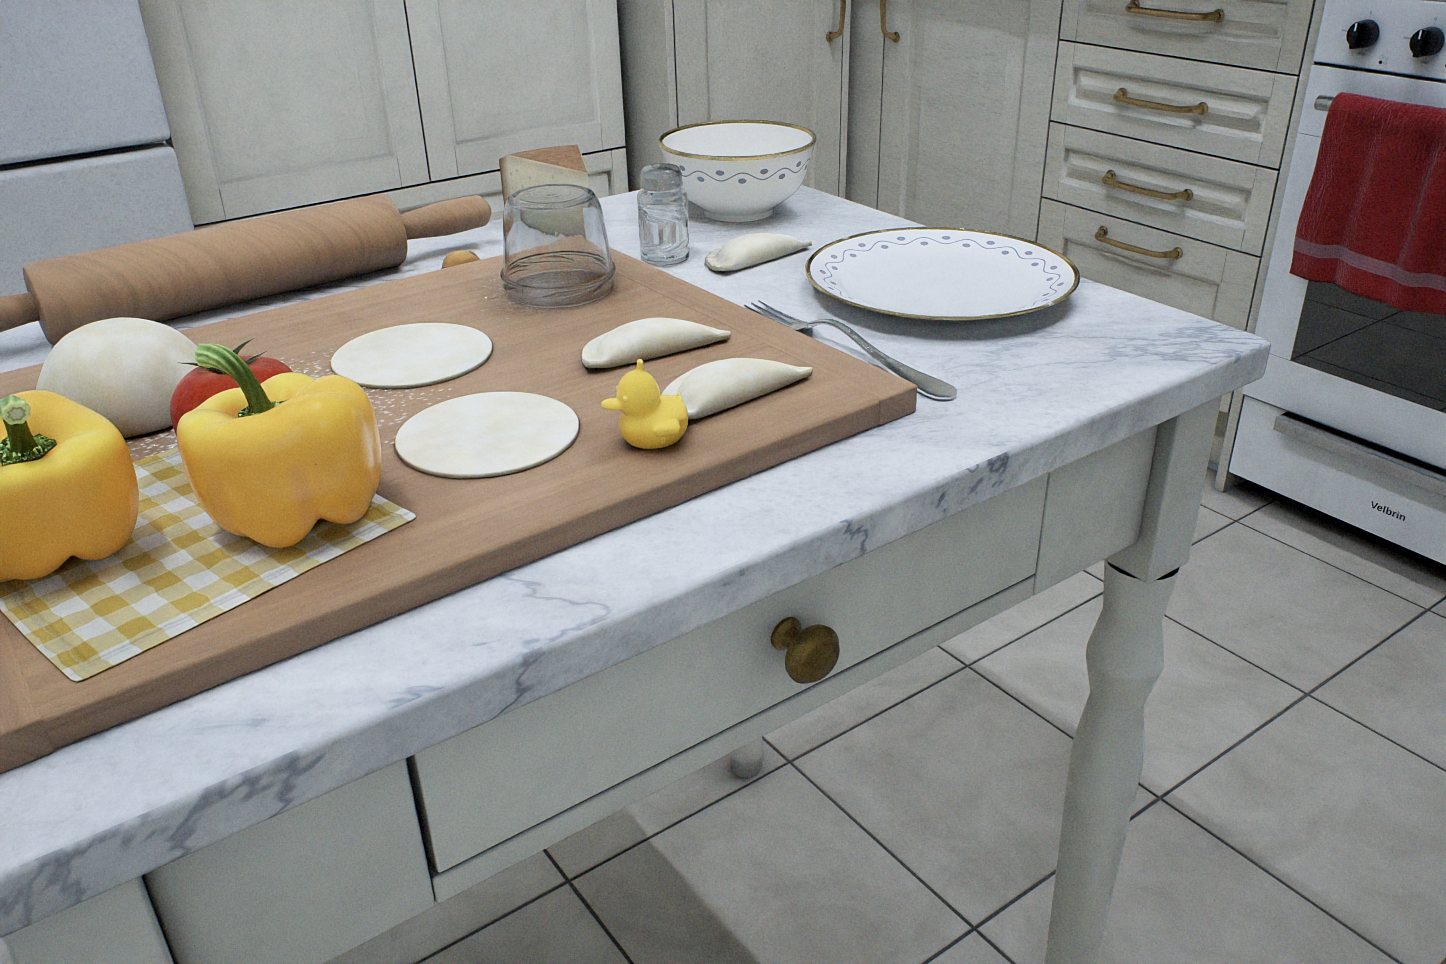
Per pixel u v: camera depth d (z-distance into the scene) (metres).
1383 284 1.682
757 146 1.091
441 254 0.974
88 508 0.503
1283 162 1.841
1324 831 1.412
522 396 0.678
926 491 0.624
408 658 0.500
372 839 0.530
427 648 0.506
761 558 0.568
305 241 0.874
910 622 0.710
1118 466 0.786
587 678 0.568
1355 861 1.371
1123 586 0.866
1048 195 2.237
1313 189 1.726
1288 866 1.366
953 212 2.455
